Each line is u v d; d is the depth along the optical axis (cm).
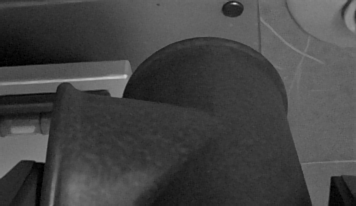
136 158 15.2
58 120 15.1
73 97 15.9
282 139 16.7
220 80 17.7
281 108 18.5
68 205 14.8
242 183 14.5
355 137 45.1
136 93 19.1
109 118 15.6
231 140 15.7
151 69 19.1
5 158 37.1
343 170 47.9
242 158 15.2
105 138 15.3
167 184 15.0
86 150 15.1
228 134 15.9
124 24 36.5
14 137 35.7
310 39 38.7
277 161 15.7
